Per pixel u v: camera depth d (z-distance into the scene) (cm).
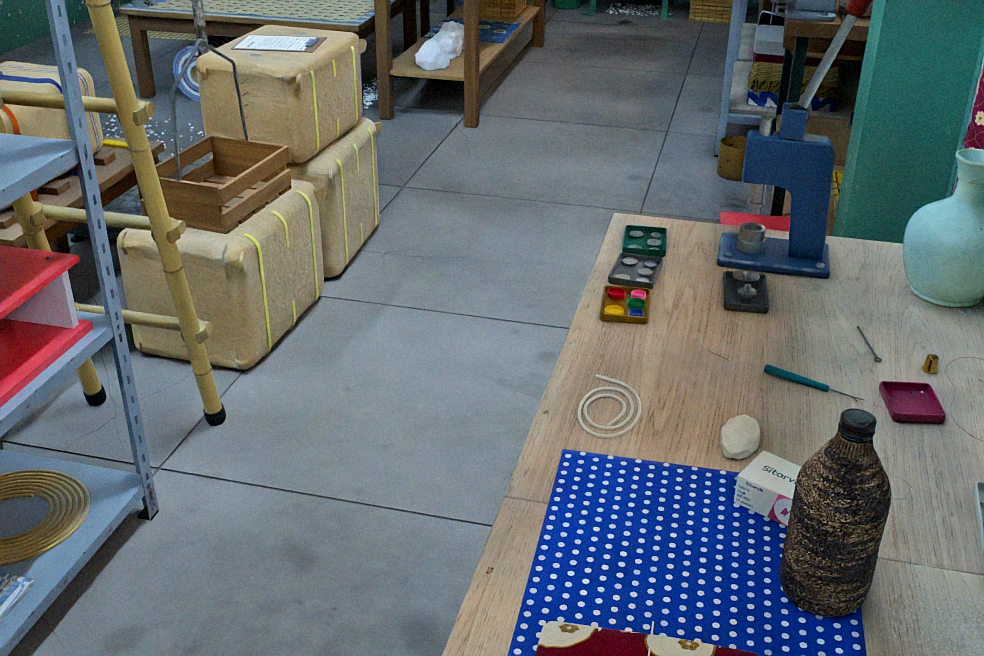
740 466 112.9
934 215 141.7
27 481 229.8
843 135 385.5
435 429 267.0
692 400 123.8
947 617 93.9
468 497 243.7
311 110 309.3
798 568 92.1
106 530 218.4
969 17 245.6
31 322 207.1
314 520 236.0
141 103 214.5
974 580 98.0
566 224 377.4
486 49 496.9
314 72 307.6
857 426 85.8
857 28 282.2
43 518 220.2
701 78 536.3
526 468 112.2
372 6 483.3
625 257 155.7
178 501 241.2
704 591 96.4
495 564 99.3
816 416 121.2
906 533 103.7
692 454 114.6
